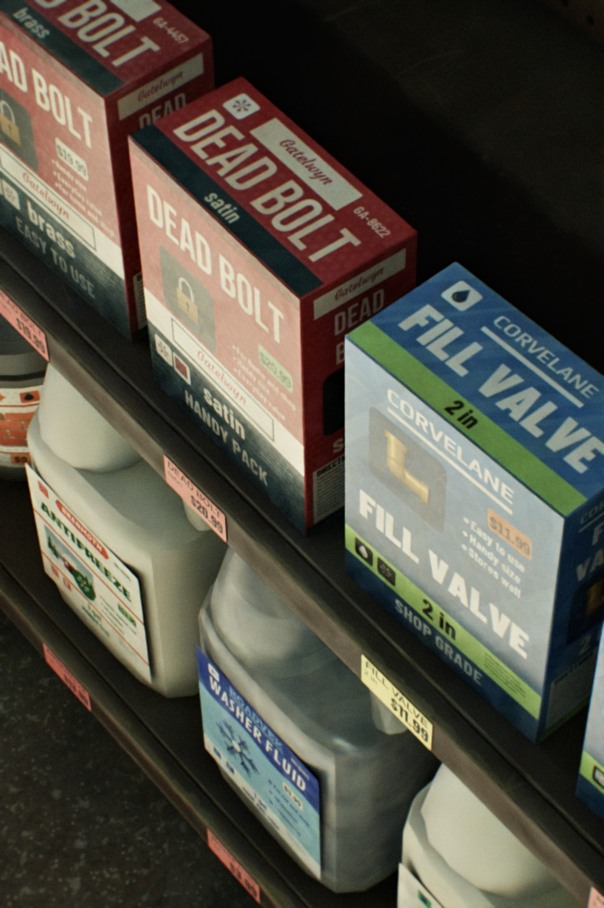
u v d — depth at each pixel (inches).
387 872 59.90
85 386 52.78
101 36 47.78
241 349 46.56
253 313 45.07
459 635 45.51
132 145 45.87
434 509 43.27
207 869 64.41
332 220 44.18
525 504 40.28
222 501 49.66
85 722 67.62
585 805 44.66
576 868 43.93
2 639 69.59
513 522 41.01
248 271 44.22
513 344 42.03
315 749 54.66
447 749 46.17
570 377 41.49
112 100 46.74
